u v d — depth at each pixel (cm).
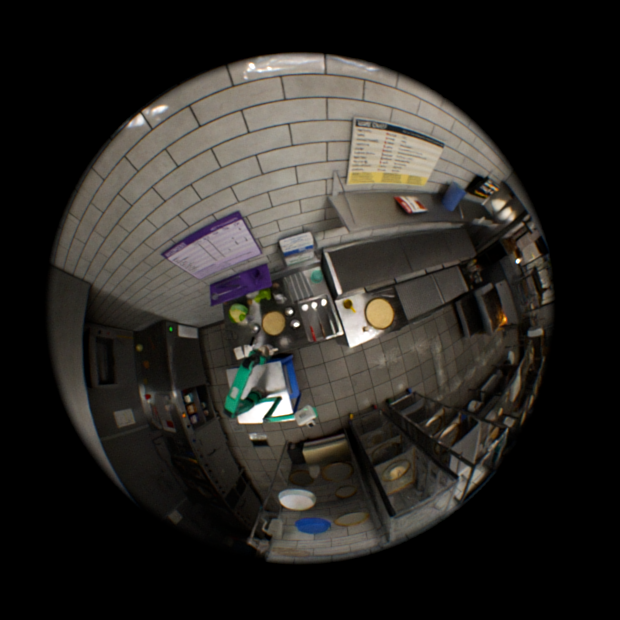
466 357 170.2
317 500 79.1
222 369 215.5
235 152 35.3
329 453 139.8
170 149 21.6
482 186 34.8
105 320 86.0
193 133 20.8
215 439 151.3
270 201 65.2
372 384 189.0
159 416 116.8
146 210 37.9
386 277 112.0
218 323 233.1
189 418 142.5
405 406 171.8
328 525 36.0
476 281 115.6
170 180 33.3
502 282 92.8
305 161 47.0
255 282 107.7
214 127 22.2
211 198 51.3
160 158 22.3
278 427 186.0
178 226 56.4
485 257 207.3
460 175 42.0
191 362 179.6
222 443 158.9
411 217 61.4
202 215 57.8
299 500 69.6
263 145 35.9
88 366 45.4
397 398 177.6
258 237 88.3
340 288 120.6
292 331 129.7
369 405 181.3
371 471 65.8
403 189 65.8
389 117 22.8
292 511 65.9
